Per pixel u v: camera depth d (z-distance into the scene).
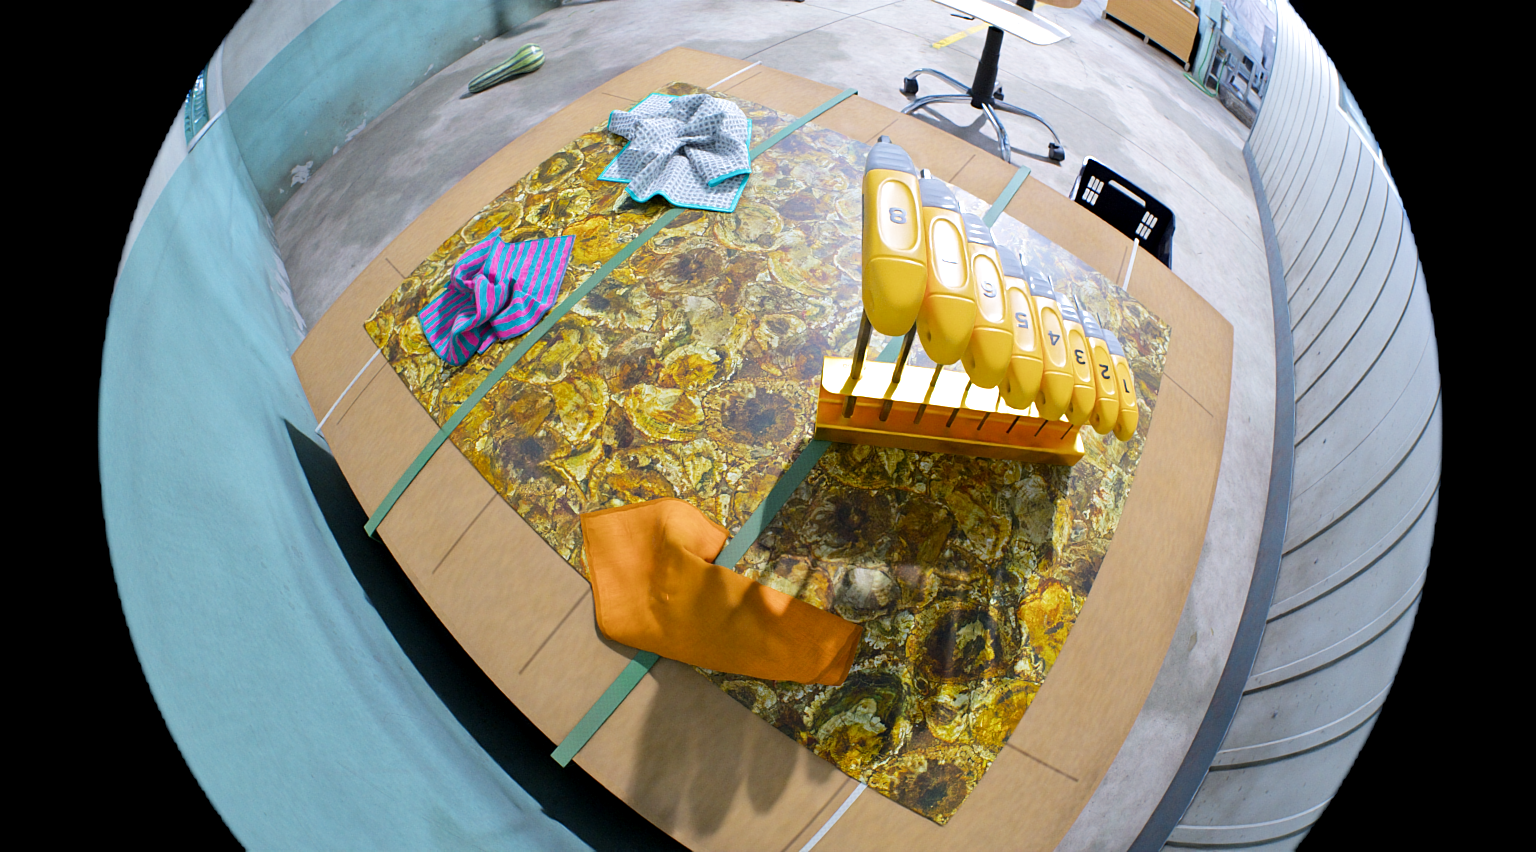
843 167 0.698
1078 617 0.436
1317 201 0.920
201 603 0.157
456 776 0.345
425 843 0.211
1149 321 0.591
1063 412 0.321
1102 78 2.116
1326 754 0.203
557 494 0.493
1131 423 0.354
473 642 0.428
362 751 0.249
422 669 0.490
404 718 0.357
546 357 0.561
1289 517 0.859
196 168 0.373
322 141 1.769
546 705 0.406
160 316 0.208
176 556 0.145
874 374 0.445
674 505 0.472
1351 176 0.504
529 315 0.580
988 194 0.685
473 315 0.566
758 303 0.588
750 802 0.374
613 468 0.505
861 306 0.586
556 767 0.554
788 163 0.701
